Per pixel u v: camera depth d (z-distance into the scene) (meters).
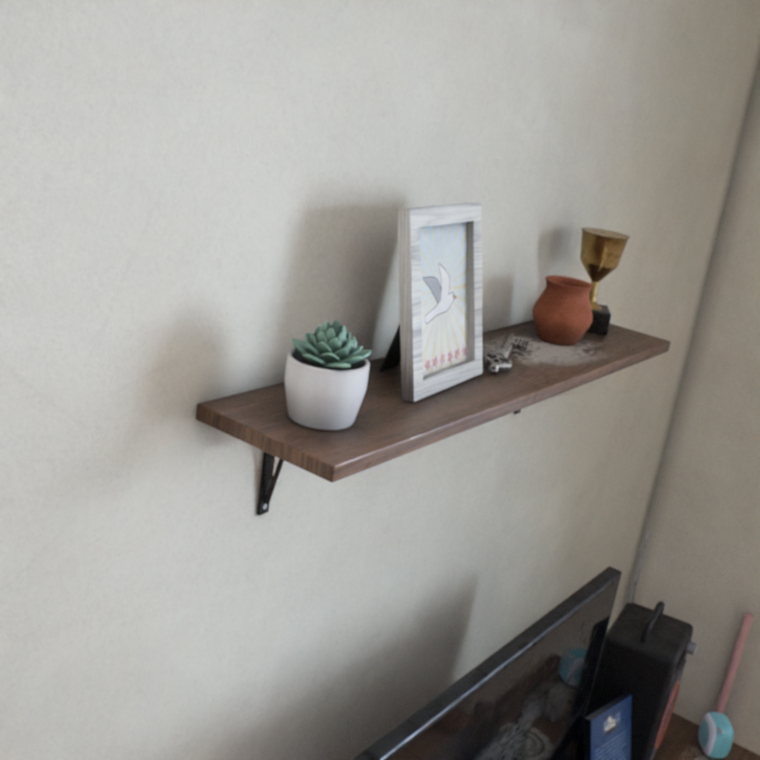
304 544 1.235
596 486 2.034
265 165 0.976
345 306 1.153
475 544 1.643
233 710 1.221
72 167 0.798
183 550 1.053
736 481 2.241
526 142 1.375
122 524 0.968
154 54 0.828
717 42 1.837
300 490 1.193
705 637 2.350
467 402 1.125
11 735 0.932
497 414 1.136
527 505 1.771
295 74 0.970
